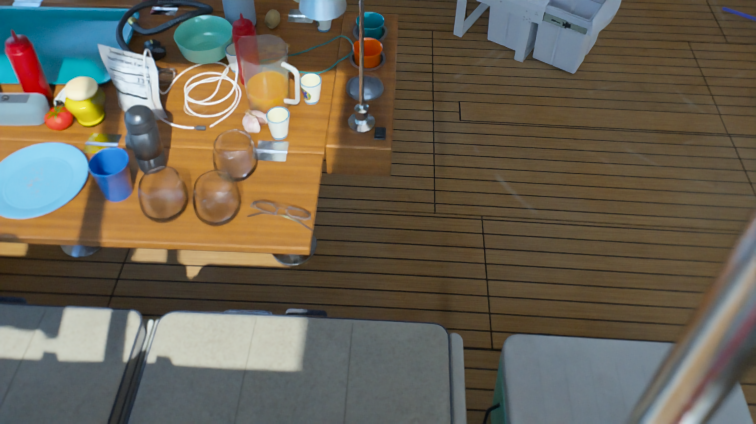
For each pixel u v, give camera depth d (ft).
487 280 7.196
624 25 10.405
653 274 7.300
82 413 4.641
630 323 6.888
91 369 4.853
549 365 5.328
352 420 4.630
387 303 6.954
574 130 8.782
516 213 7.807
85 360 4.894
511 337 5.487
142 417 4.640
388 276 7.174
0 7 6.246
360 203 7.839
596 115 8.988
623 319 6.917
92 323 5.107
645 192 8.092
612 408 5.109
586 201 7.966
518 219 7.748
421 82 9.355
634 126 8.865
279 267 7.218
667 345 5.479
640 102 9.195
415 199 7.903
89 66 5.779
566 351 5.413
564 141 8.638
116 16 6.269
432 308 6.930
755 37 10.275
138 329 5.102
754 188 8.188
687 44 10.113
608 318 6.919
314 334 5.083
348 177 8.109
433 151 8.468
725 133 8.824
